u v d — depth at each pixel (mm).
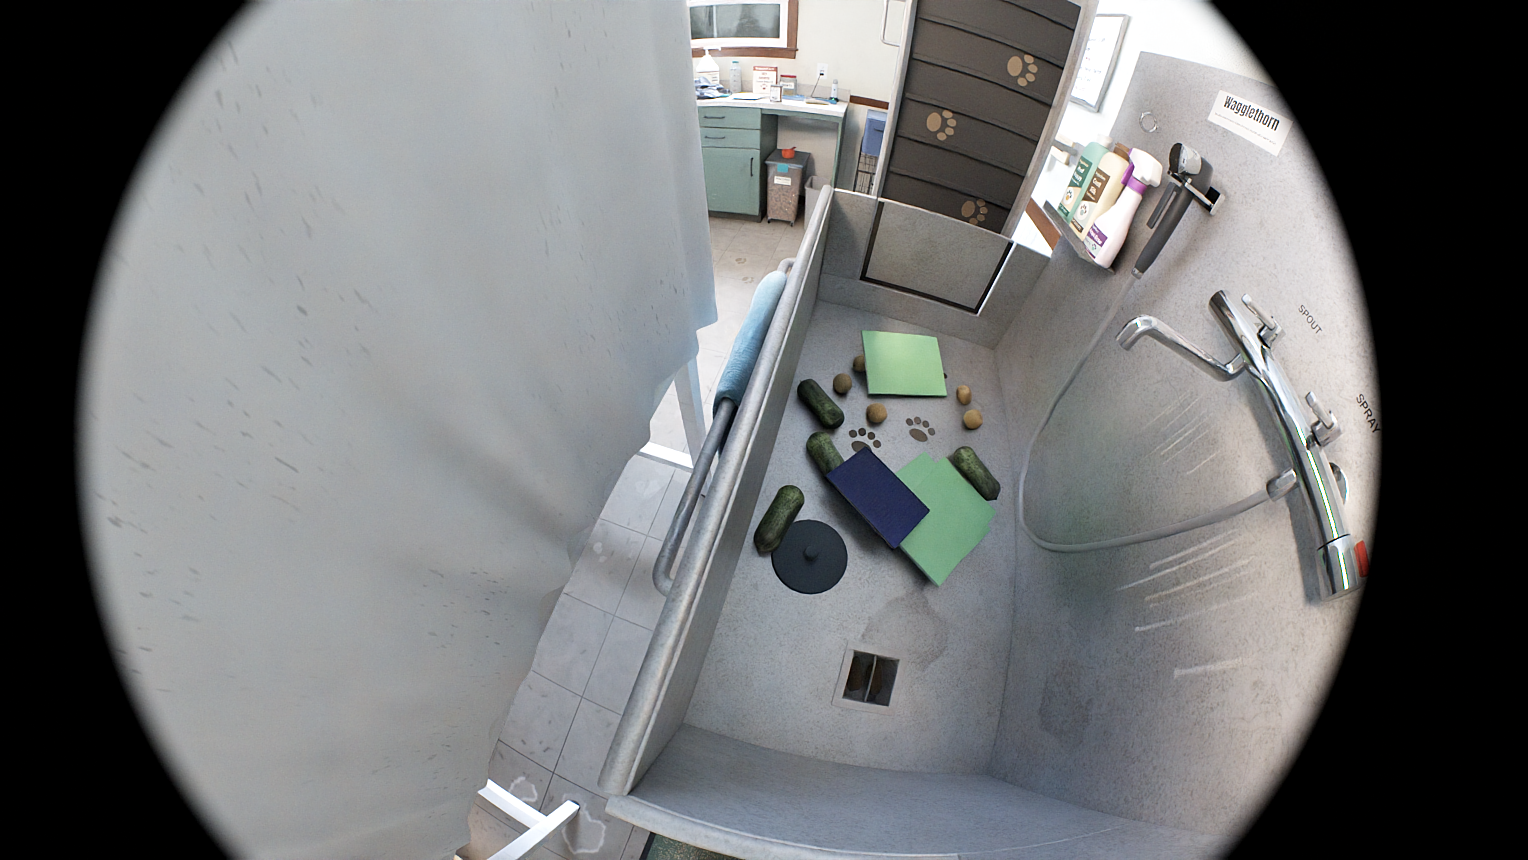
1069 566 468
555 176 225
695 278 563
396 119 102
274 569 102
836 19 1334
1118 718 236
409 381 181
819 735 506
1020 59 374
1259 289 128
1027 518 643
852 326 1011
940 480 711
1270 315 107
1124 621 304
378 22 55
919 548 639
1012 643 547
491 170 167
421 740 213
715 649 595
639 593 1169
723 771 341
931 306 944
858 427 830
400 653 186
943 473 719
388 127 100
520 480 319
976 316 906
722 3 1439
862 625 606
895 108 604
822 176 2347
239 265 62
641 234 375
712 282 589
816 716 525
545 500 366
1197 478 239
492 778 788
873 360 872
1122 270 408
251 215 58
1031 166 568
